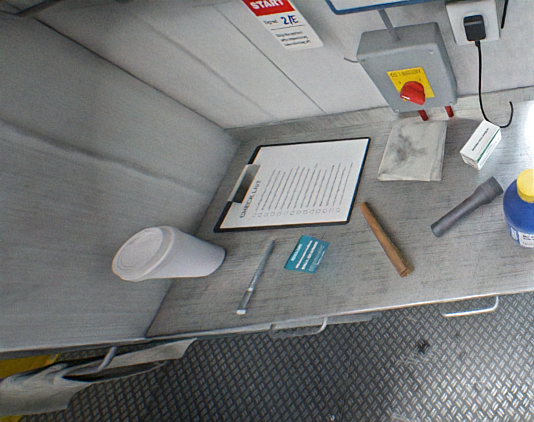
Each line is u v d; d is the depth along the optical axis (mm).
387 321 1236
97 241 468
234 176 679
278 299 518
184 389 1170
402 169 632
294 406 1106
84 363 557
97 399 1179
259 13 425
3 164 390
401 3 362
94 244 464
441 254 535
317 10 473
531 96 707
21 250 395
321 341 1218
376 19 498
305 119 694
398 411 1069
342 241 567
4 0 410
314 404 1104
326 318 589
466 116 714
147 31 473
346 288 518
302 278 535
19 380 546
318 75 592
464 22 456
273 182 654
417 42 477
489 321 1200
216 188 667
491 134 616
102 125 492
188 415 1122
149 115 559
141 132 543
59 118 445
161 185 563
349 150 684
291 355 1200
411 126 688
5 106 398
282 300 517
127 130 523
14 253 390
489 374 1104
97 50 492
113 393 1185
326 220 590
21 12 366
